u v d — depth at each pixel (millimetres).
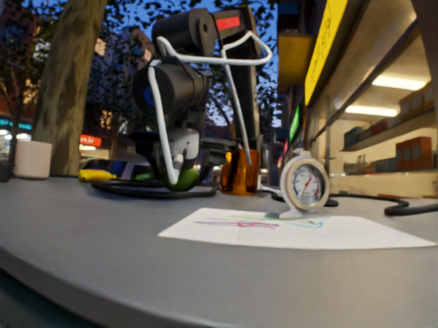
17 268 68
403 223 184
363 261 93
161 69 224
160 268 82
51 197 213
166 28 256
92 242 100
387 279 71
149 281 70
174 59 248
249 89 492
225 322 50
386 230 154
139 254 94
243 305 59
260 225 174
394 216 214
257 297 64
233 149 371
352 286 69
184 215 201
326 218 215
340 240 130
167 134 276
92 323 74
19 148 366
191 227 154
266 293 67
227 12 355
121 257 87
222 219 191
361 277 75
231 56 476
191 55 269
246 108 509
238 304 60
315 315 53
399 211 205
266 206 306
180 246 112
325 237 139
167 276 75
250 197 437
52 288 62
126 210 197
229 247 117
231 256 103
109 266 76
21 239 83
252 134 523
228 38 471
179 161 252
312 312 54
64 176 554
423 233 139
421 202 432
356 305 55
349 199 490
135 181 668
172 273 78
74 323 71
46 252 76
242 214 224
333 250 113
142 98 251
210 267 88
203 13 272
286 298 63
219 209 249
